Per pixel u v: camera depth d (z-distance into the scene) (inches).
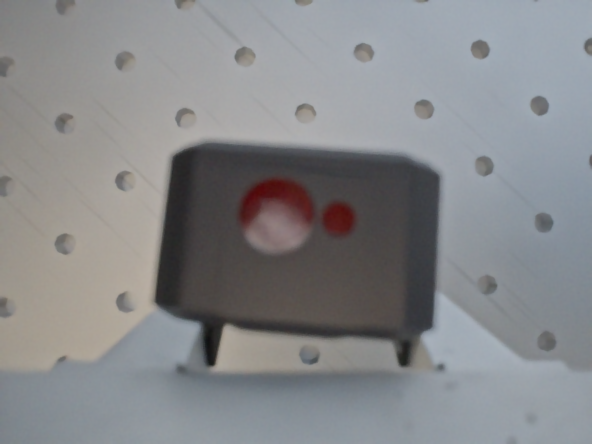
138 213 11.24
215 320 2.42
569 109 11.59
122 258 11.20
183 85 11.36
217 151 2.48
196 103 11.35
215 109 11.36
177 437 2.11
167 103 11.33
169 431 2.14
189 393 2.34
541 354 11.40
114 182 11.25
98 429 2.15
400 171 2.42
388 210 2.39
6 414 2.21
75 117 11.27
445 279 11.39
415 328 2.37
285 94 11.42
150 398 2.31
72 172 11.23
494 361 3.33
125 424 2.17
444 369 3.28
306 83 11.44
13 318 11.10
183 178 2.53
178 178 2.57
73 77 11.29
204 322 2.45
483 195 11.47
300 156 2.45
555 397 2.32
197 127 11.34
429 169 2.52
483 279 11.89
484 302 11.40
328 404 2.28
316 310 2.32
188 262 2.40
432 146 11.47
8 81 11.25
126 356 3.58
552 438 2.11
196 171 2.47
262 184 2.44
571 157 11.56
